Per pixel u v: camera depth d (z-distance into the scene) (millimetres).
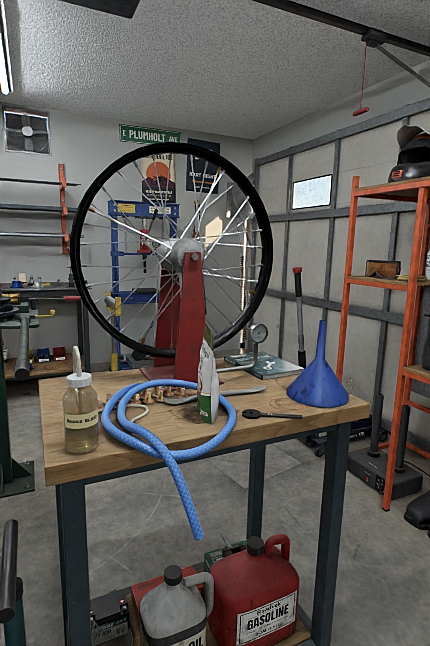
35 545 1663
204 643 986
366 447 2395
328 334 3248
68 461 664
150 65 2486
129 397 879
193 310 981
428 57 2304
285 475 2211
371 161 2742
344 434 964
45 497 1976
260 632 1044
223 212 4170
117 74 2628
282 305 3787
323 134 3186
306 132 3375
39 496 1983
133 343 1015
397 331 2628
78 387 671
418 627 1339
